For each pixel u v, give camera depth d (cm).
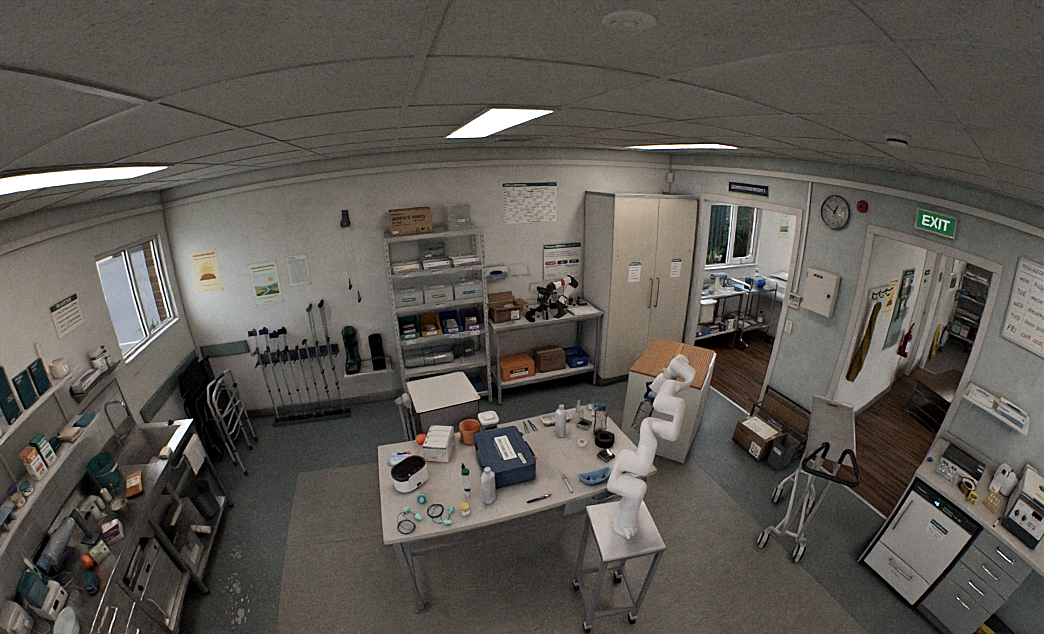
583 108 138.4
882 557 152.9
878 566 154.2
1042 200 61.8
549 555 232.6
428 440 215.6
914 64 31.8
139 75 38.6
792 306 293.8
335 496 281.3
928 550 119.8
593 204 393.7
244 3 31.2
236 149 152.0
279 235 328.8
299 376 381.1
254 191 307.1
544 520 242.1
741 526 232.8
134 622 97.6
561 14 48.6
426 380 288.3
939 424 254.8
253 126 107.4
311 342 373.5
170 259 294.9
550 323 391.4
